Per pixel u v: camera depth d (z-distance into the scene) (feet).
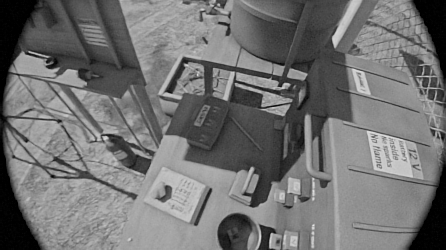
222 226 1.594
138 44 6.484
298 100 1.708
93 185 3.875
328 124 1.079
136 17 7.441
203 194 1.709
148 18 7.430
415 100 1.245
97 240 3.321
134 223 1.557
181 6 8.103
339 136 1.020
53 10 1.692
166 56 6.225
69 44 2.078
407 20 10.345
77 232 3.342
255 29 2.619
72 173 3.959
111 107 4.989
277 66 2.873
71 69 2.123
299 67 2.903
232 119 2.189
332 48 3.279
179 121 2.143
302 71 2.858
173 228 1.566
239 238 1.527
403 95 1.258
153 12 7.707
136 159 4.234
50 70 2.098
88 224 3.453
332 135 1.024
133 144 4.471
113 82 2.051
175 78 4.821
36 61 2.176
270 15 2.337
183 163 1.884
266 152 2.015
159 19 7.425
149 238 1.506
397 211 0.808
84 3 1.593
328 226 0.825
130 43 1.921
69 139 4.388
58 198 3.635
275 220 1.650
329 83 1.242
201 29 7.205
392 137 1.043
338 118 1.087
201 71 5.024
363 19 3.766
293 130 1.518
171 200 1.660
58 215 3.453
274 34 2.530
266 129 2.171
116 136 3.286
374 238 0.742
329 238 0.788
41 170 3.899
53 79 2.023
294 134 1.498
